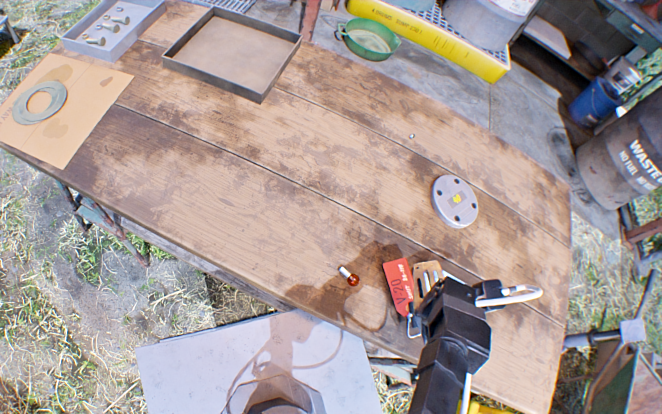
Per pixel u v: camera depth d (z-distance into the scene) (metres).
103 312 1.359
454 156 0.716
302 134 0.730
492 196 0.676
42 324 1.332
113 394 1.231
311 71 0.809
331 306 0.588
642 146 1.134
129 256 1.452
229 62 0.813
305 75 0.802
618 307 1.275
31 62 1.949
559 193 0.682
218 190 0.677
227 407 0.561
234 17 0.864
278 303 1.071
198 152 0.711
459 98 1.836
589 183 1.572
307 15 1.711
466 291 0.340
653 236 1.351
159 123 0.742
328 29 2.040
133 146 0.719
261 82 0.786
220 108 0.757
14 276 1.411
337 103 0.768
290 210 0.660
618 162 1.318
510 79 1.957
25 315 1.345
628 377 0.678
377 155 0.712
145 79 0.796
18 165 1.638
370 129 0.742
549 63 2.107
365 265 0.617
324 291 0.599
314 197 0.671
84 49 0.818
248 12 2.096
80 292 1.390
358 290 0.598
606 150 1.400
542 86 1.964
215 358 0.604
